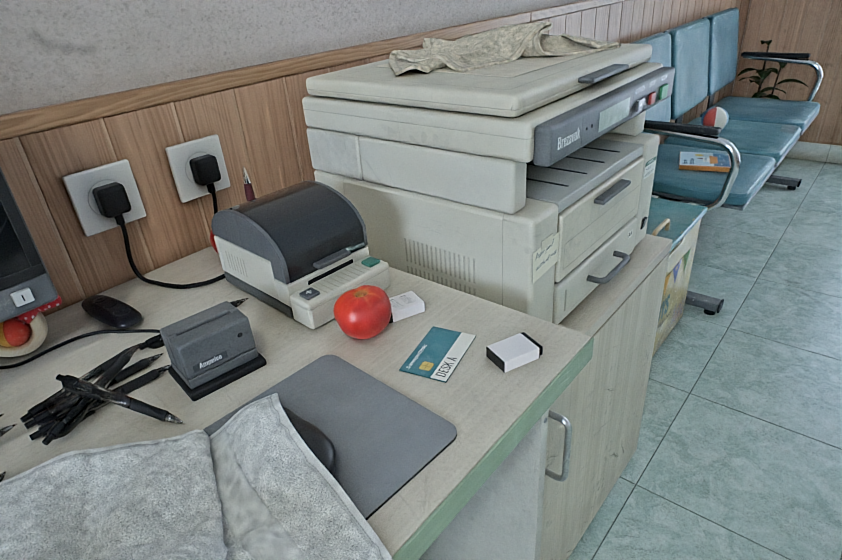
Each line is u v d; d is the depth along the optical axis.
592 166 0.843
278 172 0.961
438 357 0.592
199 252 0.872
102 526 0.397
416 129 0.741
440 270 0.826
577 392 0.880
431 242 0.813
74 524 0.408
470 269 0.785
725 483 1.316
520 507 0.775
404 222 0.833
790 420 1.474
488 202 0.714
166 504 0.411
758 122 2.373
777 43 3.060
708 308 1.905
